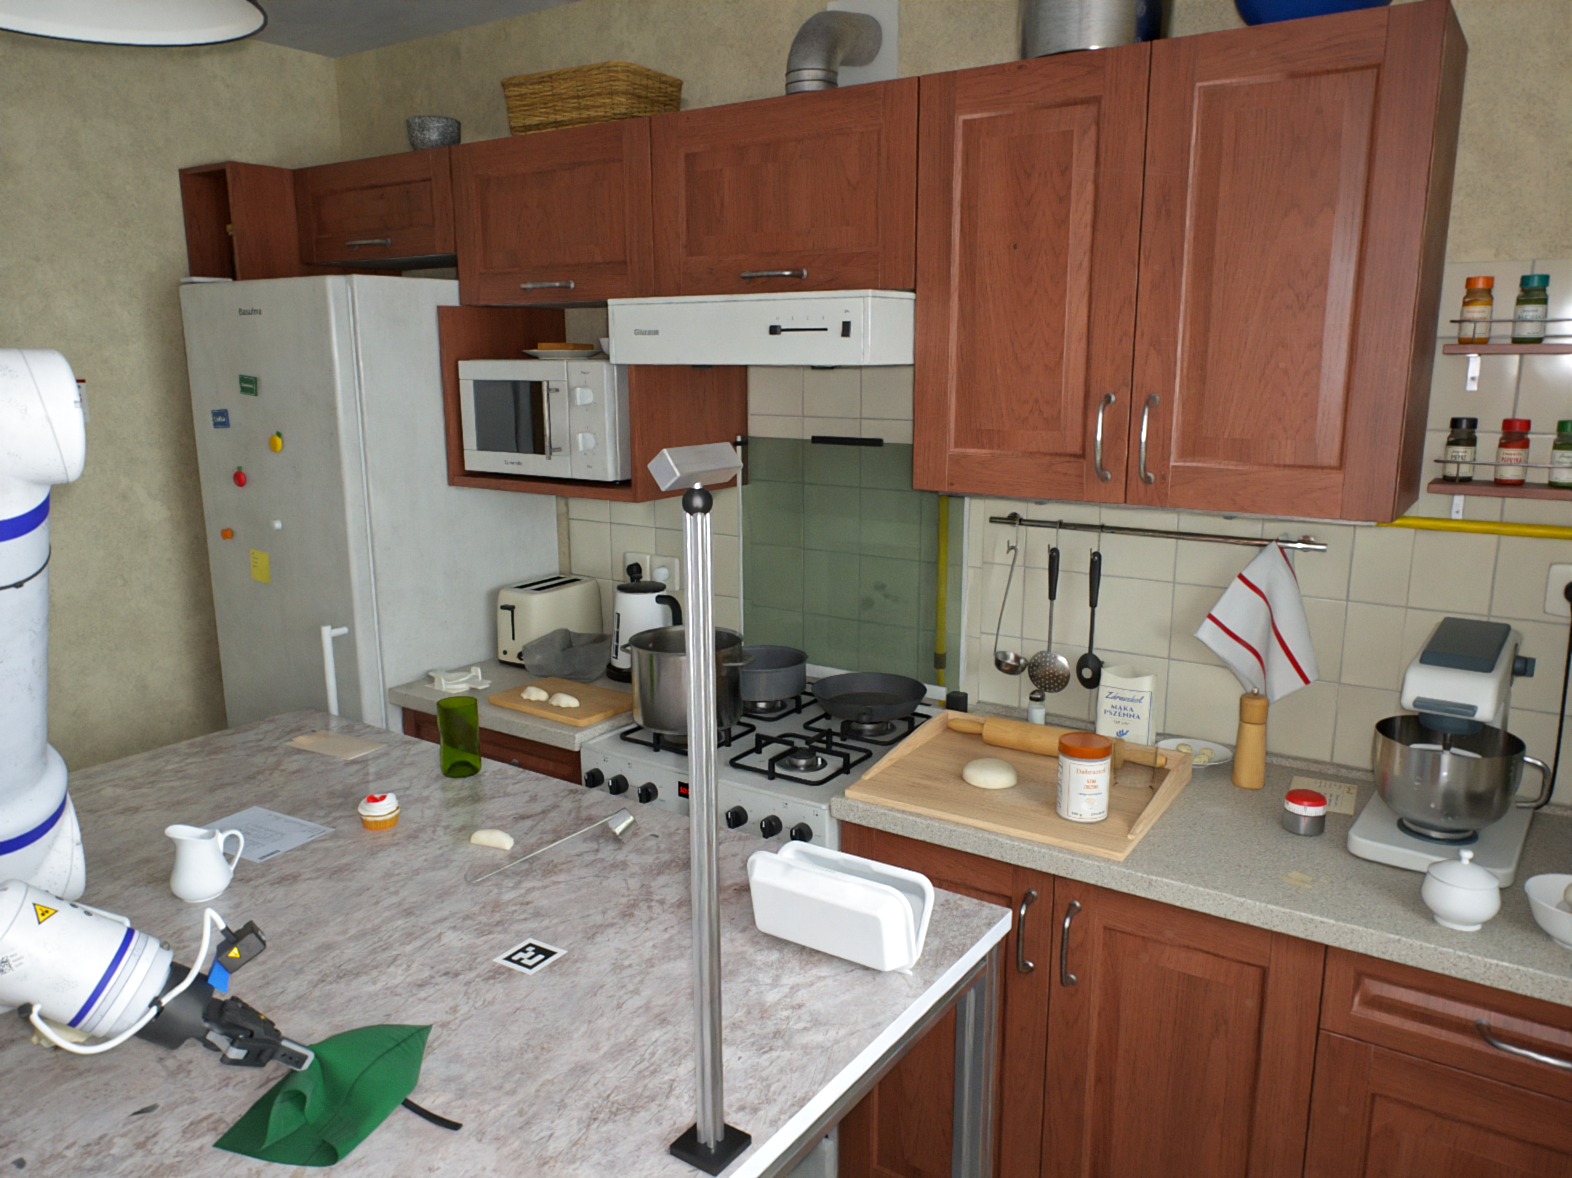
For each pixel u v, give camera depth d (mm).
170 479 3070
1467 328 1827
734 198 2252
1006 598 2361
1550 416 1847
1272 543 2072
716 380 2612
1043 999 1895
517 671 2820
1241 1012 1715
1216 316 1795
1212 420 1826
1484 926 1561
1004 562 2423
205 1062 1309
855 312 1977
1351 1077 1637
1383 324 1668
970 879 1932
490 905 1675
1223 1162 1771
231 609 2895
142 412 2991
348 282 2516
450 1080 1274
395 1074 1232
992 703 2504
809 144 2146
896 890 1445
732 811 2121
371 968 1506
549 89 2520
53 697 2890
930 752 2202
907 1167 2122
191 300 2753
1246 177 1736
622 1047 1333
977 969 1607
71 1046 1074
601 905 1673
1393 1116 1618
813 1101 1242
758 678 2493
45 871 1315
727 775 2188
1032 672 2360
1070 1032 1877
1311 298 1716
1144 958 1784
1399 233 1637
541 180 2528
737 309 2112
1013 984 1922
